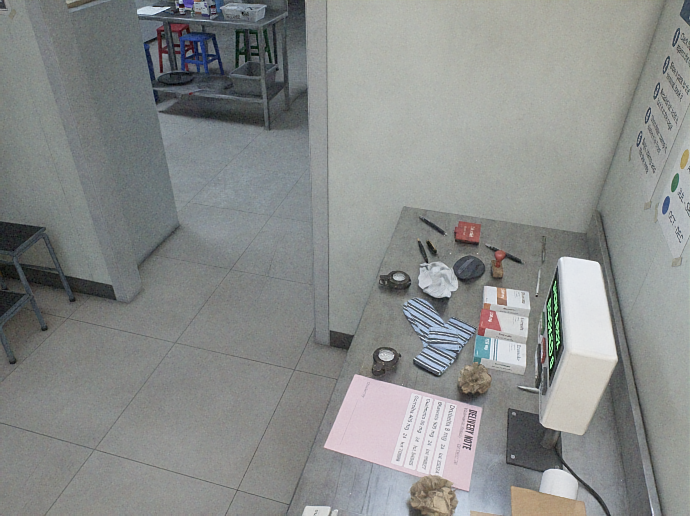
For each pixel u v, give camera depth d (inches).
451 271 60.09
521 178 71.35
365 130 73.56
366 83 69.81
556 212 72.72
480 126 68.92
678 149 44.78
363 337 53.78
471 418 45.89
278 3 177.29
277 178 153.54
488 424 45.49
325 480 41.11
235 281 114.91
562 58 61.86
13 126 90.56
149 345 99.16
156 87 184.49
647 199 50.36
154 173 118.74
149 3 263.91
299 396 90.01
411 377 49.61
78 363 95.33
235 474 78.26
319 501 39.74
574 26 59.71
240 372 94.14
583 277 37.18
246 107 199.05
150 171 117.16
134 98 107.71
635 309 48.51
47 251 106.71
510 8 60.43
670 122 47.74
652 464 39.03
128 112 106.65
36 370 93.88
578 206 71.39
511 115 67.07
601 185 68.96
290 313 106.84
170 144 171.47
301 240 127.98
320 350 98.72
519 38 61.90
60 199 97.39
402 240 68.04
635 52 59.52
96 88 96.90
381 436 44.30
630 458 41.10
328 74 70.51
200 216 136.21
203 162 161.27
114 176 105.81
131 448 81.52
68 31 81.64
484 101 67.00
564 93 63.93
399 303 58.10
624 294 52.44
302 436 83.66
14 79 84.94
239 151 167.90
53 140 89.90
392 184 77.14
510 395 48.05
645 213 50.38
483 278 61.89
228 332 102.22
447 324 54.98
